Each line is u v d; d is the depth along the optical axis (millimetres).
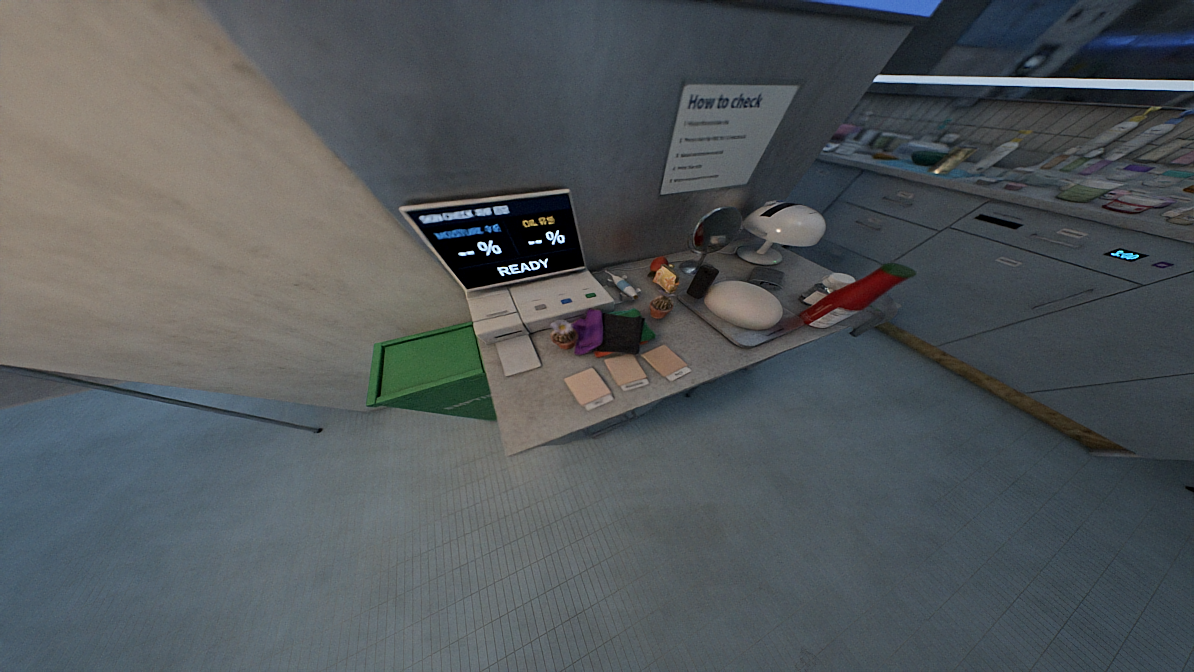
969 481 963
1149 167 855
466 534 830
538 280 604
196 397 1155
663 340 548
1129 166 880
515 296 560
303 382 775
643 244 720
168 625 686
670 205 625
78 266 364
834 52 444
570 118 389
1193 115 844
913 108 1329
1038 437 1086
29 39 223
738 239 885
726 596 741
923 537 843
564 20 300
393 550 800
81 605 709
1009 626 709
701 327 578
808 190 1480
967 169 1145
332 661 649
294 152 341
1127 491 948
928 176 1060
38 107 251
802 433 1082
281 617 699
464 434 1057
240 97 288
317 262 478
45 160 279
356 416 1104
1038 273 947
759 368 1319
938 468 993
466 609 715
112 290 403
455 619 702
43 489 899
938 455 1028
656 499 906
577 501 899
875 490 937
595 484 936
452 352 647
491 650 665
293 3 232
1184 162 852
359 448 1012
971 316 1143
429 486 924
